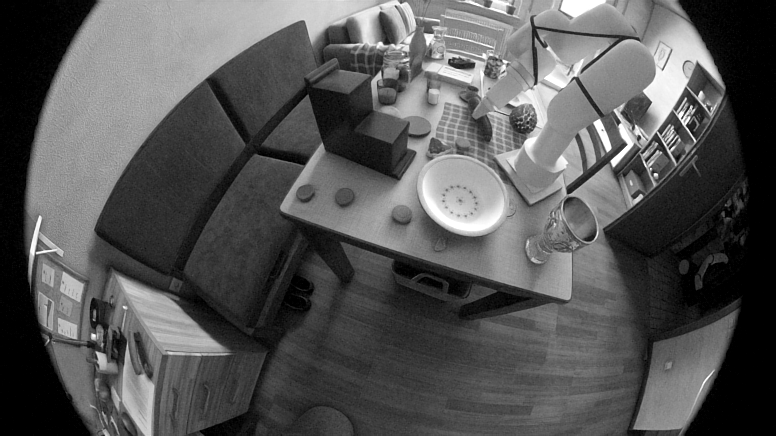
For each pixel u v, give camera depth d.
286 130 1.088
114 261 0.417
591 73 0.193
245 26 0.699
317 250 0.745
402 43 1.788
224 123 0.797
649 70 0.095
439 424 0.797
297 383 0.892
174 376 0.336
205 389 0.464
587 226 0.328
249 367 0.754
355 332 1.034
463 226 0.455
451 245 0.463
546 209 0.507
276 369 0.917
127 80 0.281
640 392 0.554
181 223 0.706
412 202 0.511
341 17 1.394
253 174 0.947
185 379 0.379
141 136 0.462
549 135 0.408
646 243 1.054
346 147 0.528
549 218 0.357
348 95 0.380
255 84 0.875
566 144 0.393
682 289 0.877
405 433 0.778
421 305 1.099
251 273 0.729
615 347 0.850
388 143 0.444
